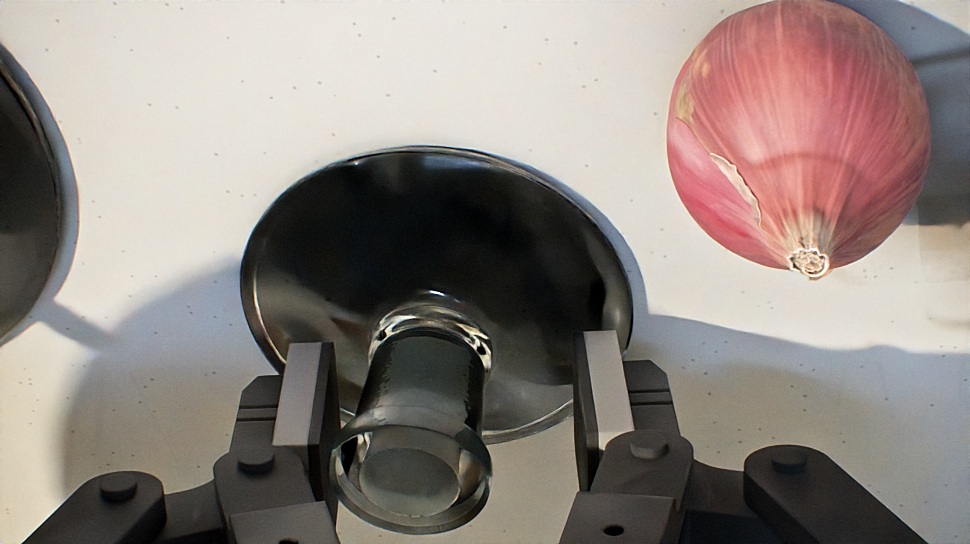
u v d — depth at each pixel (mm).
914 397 313
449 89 280
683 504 249
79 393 332
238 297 312
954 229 287
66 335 322
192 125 289
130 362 325
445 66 277
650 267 299
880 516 240
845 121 240
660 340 310
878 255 293
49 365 328
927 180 281
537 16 269
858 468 326
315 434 268
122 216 303
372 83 280
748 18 250
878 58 244
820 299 301
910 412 316
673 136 253
